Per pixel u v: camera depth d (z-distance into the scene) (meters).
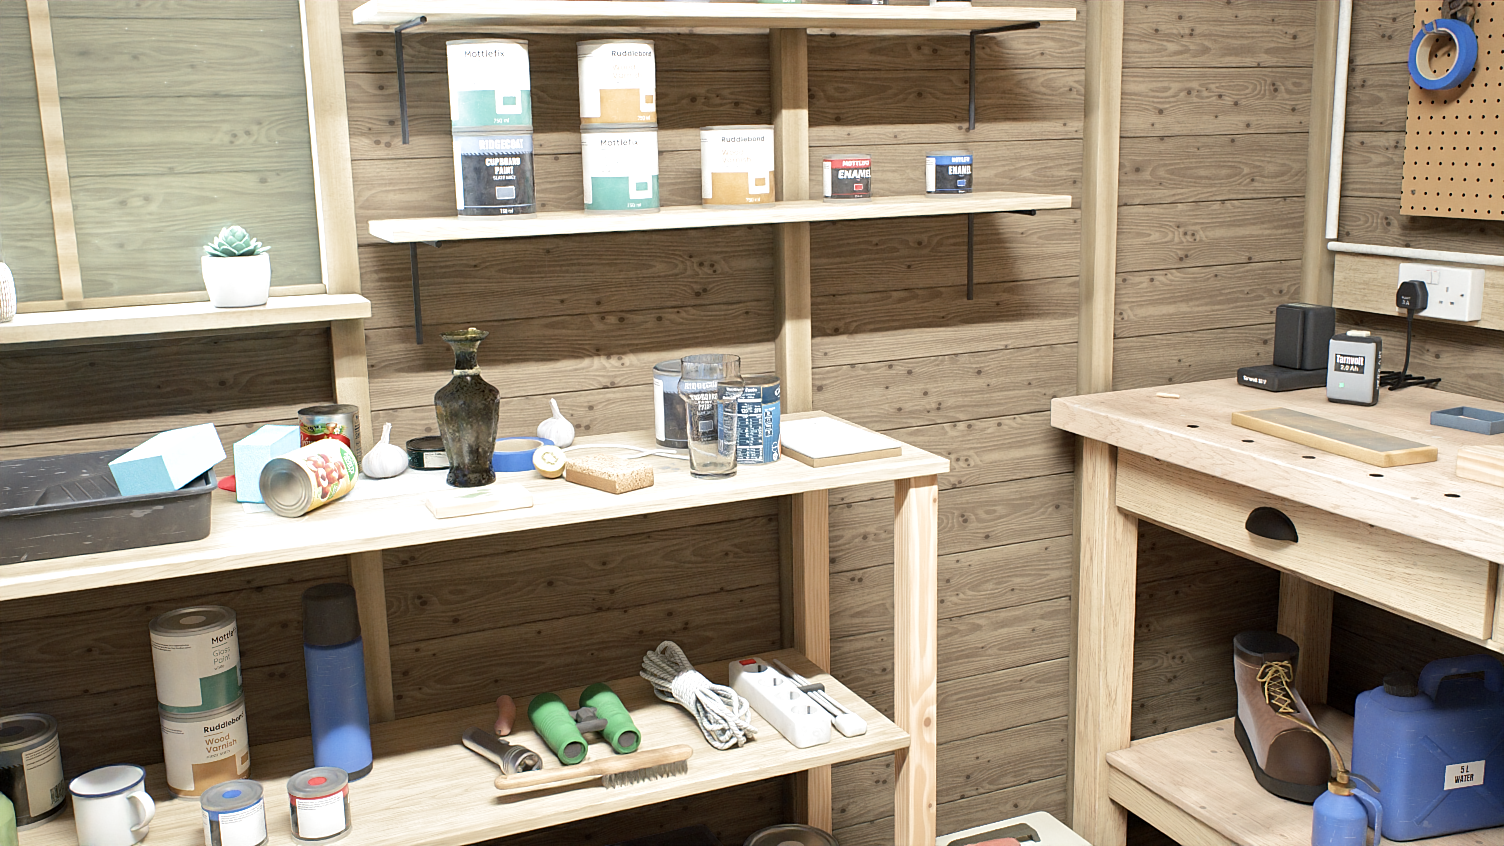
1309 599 2.664
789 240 2.231
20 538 1.557
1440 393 2.433
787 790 2.446
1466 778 2.187
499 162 1.872
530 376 2.146
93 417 1.910
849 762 2.512
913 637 1.997
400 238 1.791
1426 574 1.838
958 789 2.622
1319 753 2.321
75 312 1.825
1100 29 2.398
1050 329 2.519
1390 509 1.811
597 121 1.935
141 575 1.548
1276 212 2.680
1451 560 1.801
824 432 2.056
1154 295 2.599
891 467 1.915
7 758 1.772
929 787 2.056
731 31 2.177
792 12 1.950
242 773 1.899
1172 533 2.720
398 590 2.124
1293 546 2.049
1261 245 2.680
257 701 2.068
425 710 2.175
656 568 2.290
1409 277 2.443
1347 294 2.615
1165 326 2.622
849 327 2.353
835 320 2.340
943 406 2.457
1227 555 2.788
